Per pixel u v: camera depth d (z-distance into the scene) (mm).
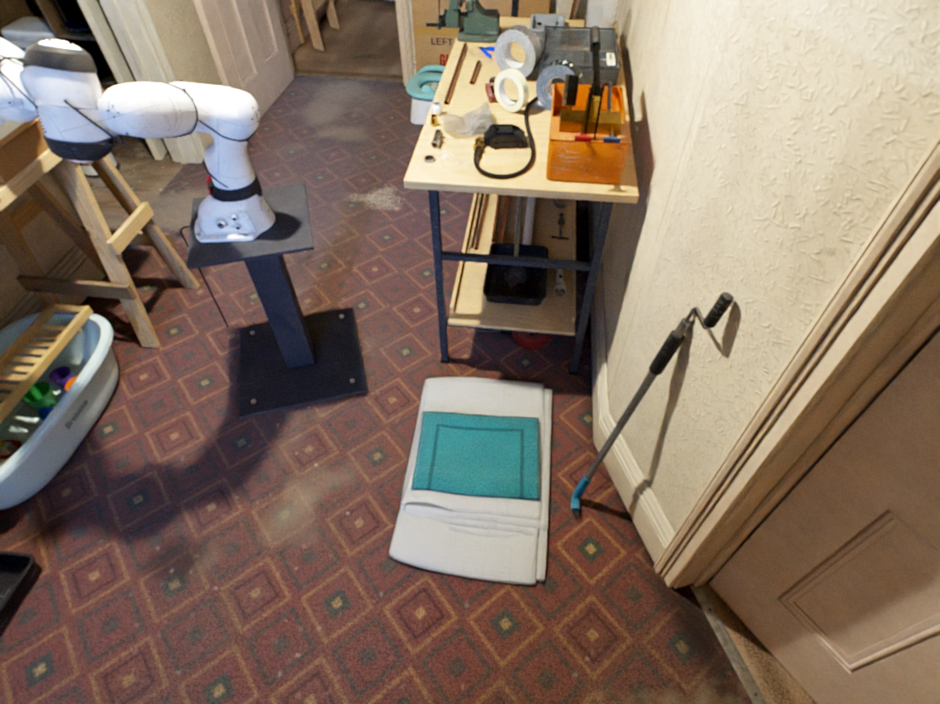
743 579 1424
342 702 1391
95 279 2379
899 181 704
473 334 2216
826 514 1104
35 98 1087
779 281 933
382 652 1464
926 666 1061
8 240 1911
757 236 960
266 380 2044
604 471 1814
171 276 2440
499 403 1958
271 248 1570
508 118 1686
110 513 1718
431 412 1901
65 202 2226
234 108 1342
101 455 1852
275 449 1866
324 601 1547
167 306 2317
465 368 2100
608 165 1407
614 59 1828
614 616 1523
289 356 2032
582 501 1744
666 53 1394
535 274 2082
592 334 2162
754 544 1328
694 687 1415
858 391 898
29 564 1546
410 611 1530
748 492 1139
